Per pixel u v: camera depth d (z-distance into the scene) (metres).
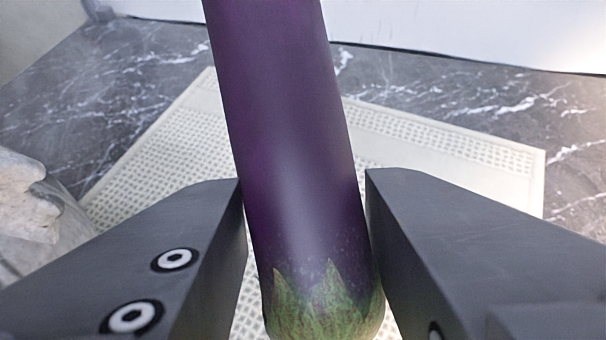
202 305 0.062
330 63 0.121
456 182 0.337
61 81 0.469
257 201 0.098
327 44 0.125
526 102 0.407
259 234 0.096
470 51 0.456
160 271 0.061
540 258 0.058
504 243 0.063
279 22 0.115
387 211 0.082
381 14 0.458
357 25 0.479
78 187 0.356
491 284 0.052
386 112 0.402
